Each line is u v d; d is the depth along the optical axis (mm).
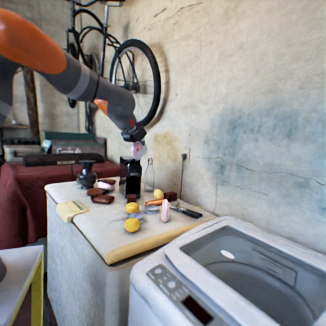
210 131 1404
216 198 1406
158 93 1643
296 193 1048
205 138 1440
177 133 1649
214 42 1343
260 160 1164
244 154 1231
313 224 1009
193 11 1456
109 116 1023
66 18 2964
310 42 978
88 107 2762
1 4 2607
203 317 593
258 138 1164
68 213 1186
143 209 1281
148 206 1268
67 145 2370
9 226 1672
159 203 1354
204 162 1461
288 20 1038
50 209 1599
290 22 1032
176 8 1571
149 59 1618
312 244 1020
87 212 1205
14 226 1691
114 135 2474
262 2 1122
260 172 1169
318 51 958
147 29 1843
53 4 2867
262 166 1158
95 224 1073
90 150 2532
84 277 1090
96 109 2799
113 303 893
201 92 1441
